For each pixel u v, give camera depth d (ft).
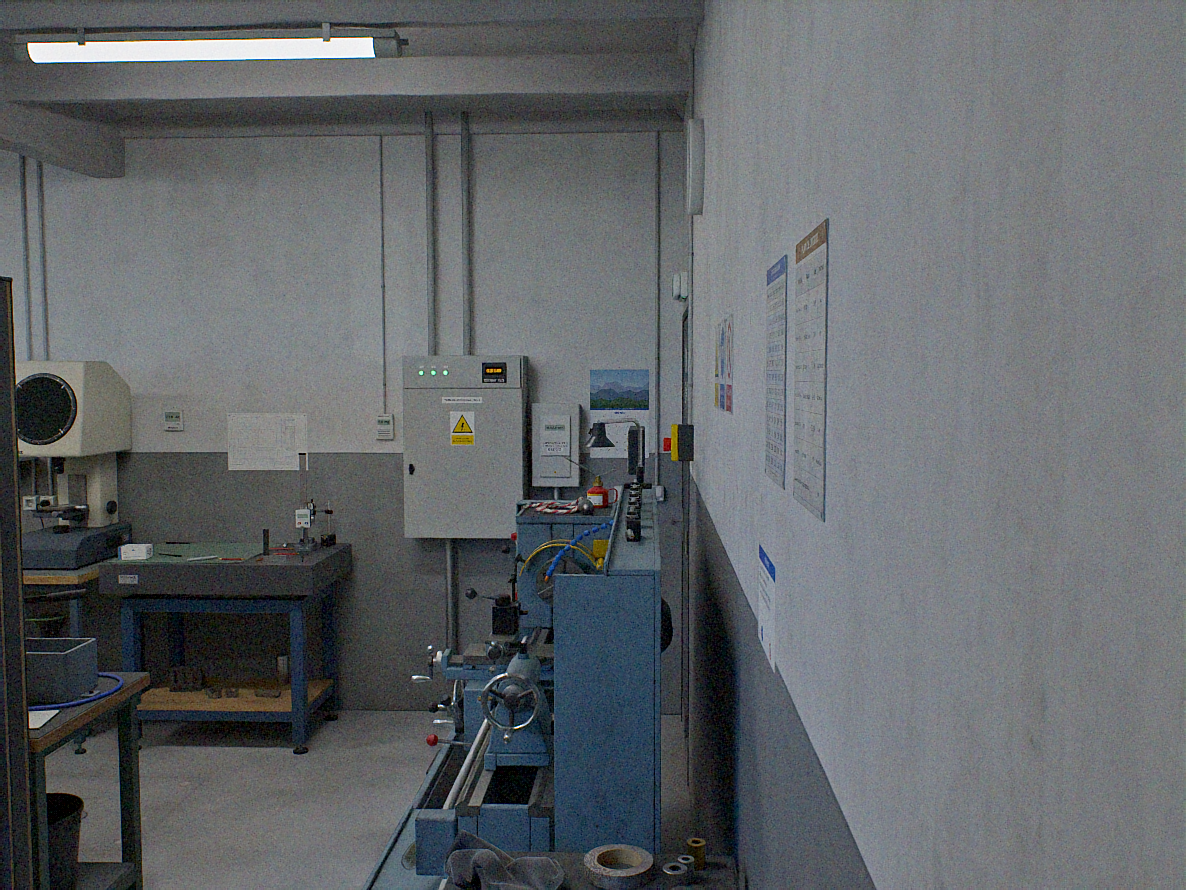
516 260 17.401
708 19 9.977
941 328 2.046
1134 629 1.235
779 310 4.500
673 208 17.221
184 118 17.288
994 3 1.737
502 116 17.047
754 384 5.631
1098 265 1.334
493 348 17.517
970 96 1.865
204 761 15.680
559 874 5.611
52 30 11.168
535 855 6.132
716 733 8.709
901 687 2.366
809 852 3.708
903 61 2.354
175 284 17.703
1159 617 1.175
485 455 16.915
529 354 17.494
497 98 16.292
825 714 3.375
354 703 18.038
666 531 17.581
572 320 17.422
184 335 17.754
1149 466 1.198
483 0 10.800
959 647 1.926
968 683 1.872
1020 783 1.611
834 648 3.214
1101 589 1.324
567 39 13.139
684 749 16.132
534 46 13.443
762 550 5.213
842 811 3.081
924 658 2.170
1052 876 1.484
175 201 17.610
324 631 17.406
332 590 17.356
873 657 2.659
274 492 17.860
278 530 17.900
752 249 5.747
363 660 17.980
